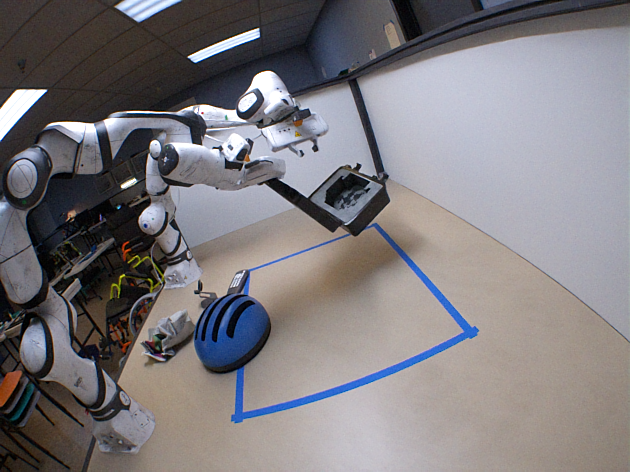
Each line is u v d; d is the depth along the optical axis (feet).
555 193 1.576
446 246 2.870
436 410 1.398
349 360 2.026
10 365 8.222
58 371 1.184
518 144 1.816
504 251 2.410
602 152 1.006
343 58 12.645
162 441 1.657
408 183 4.581
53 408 5.199
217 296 3.552
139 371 2.545
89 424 4.643
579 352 1.166
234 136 2.174
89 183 19.901
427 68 2.610
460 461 1.031
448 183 3.264
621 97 0.706
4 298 14.001
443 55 2.229
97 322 9.955
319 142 5.344
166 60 11.185
